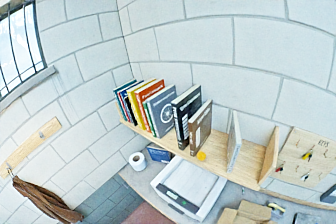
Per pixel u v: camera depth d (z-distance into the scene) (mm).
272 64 383
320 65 231
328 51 176
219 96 632
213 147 654
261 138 580
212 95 657
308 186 415
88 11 543
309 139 361
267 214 506
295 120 407
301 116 378
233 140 463
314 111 320
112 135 1010
